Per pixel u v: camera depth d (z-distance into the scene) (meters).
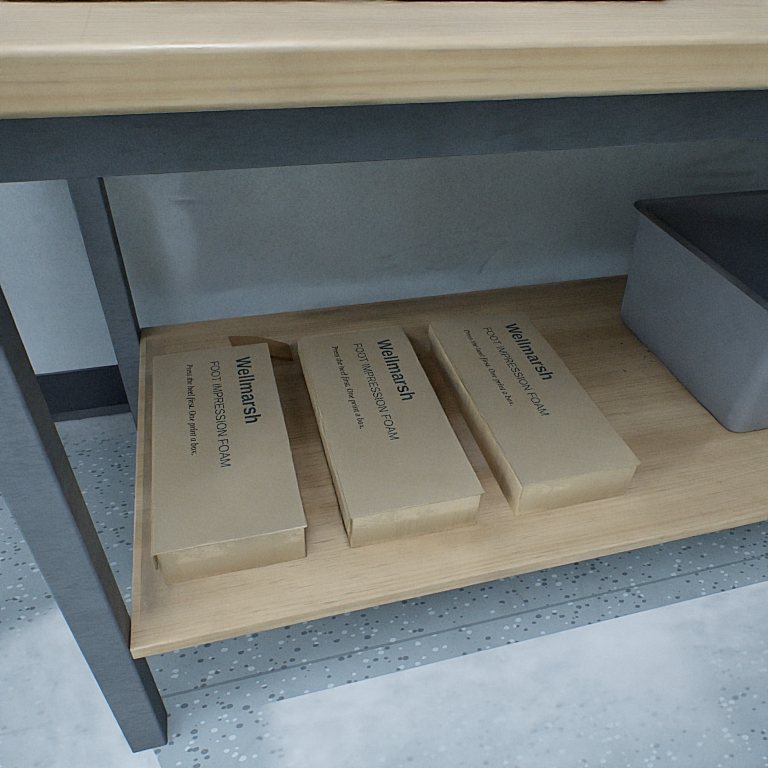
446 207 1.127
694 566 0.992
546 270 1.272
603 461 0.768
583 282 1.207
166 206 0.999
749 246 1.109
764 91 0.433
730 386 0.878
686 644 0.892
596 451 0.780
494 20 0.339
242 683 0.826
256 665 0.845
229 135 0.361
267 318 1.073
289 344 1.020
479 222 1.164
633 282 1.051
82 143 0.344
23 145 0.338
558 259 1.263
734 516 0.787
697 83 0.350
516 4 0.378
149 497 0.772
